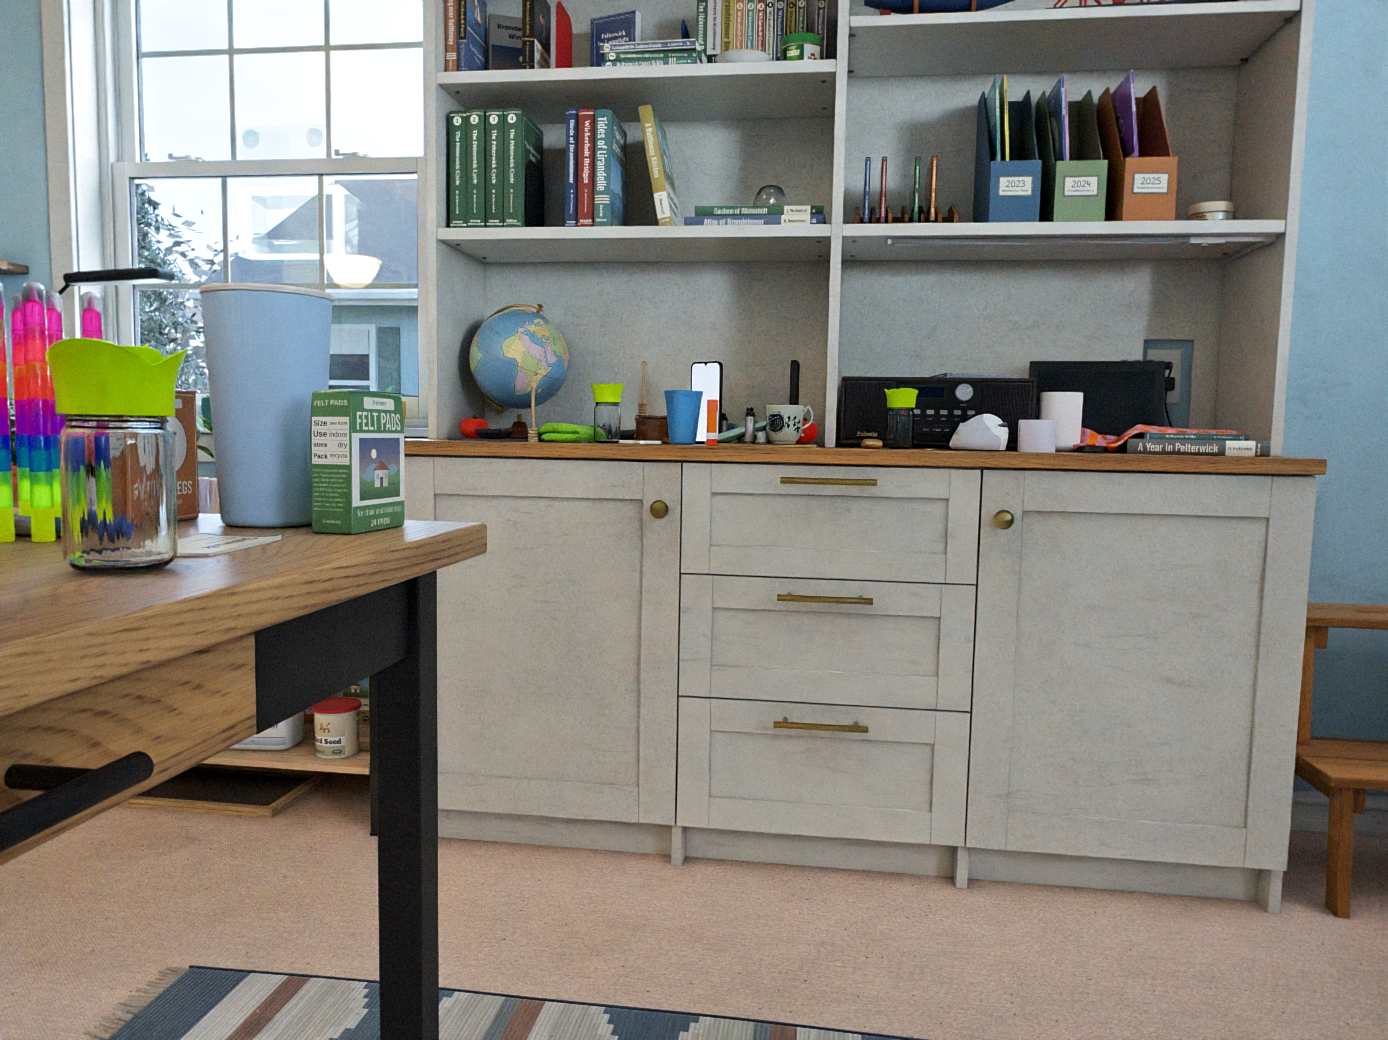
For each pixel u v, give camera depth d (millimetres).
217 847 1956
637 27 2079
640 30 2091
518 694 1916
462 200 2023
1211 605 1723
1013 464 1728
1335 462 2084
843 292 2168
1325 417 2078
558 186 2234
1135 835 1769
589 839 1980
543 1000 1444
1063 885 1857
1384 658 2104
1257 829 1738
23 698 337
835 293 1899
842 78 1862
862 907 1758
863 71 2083
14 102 2428
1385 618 1884
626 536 1858
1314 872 1936
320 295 712
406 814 750
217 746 505
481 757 1938
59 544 596
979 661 1780
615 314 2242
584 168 1979
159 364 479
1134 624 1744
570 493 1858
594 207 1979
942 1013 1439
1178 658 1739
